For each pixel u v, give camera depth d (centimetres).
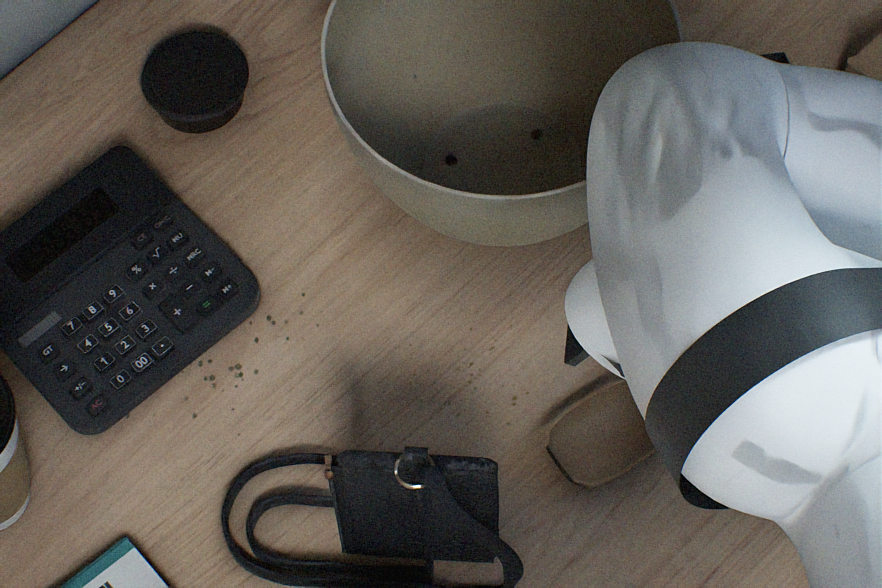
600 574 99.2
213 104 110.3
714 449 55.9
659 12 102.8
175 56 111.9
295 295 107.0
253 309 106.1
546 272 107.4
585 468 101.1
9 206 110.1
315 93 113.2
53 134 112.3
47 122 112.7
